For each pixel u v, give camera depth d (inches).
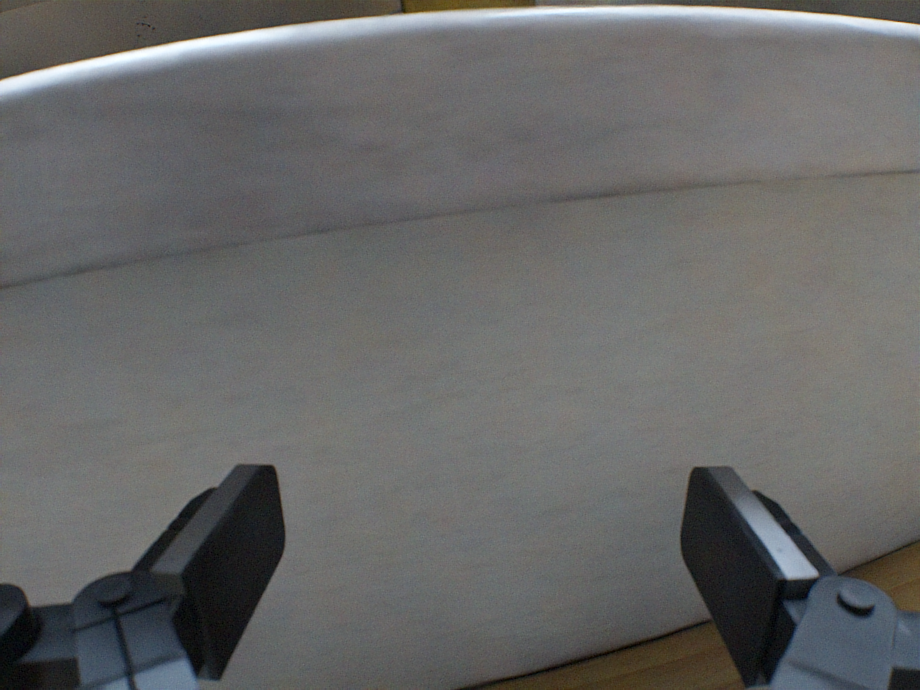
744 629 3.20
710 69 3.17
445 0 4.72
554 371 5.77
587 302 5.44
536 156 3.24
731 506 3.59
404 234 4.73
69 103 2.56
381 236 4.70
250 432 5.36
